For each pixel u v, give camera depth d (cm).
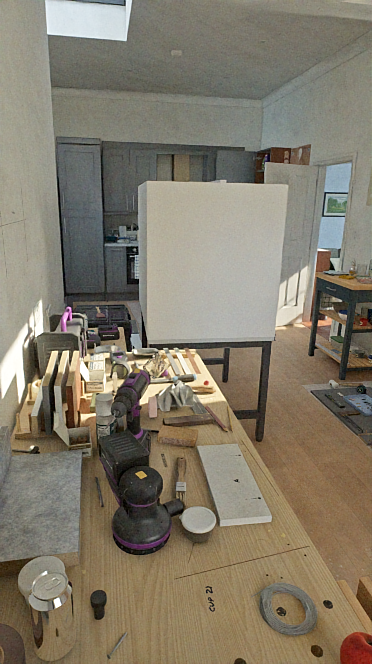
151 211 231.9
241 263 247.7
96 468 114.6
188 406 150.2
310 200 524.2
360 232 433.4
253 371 407.1
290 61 483.7
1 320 130.1
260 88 601.4
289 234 521.5
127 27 405.7
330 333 496.0
